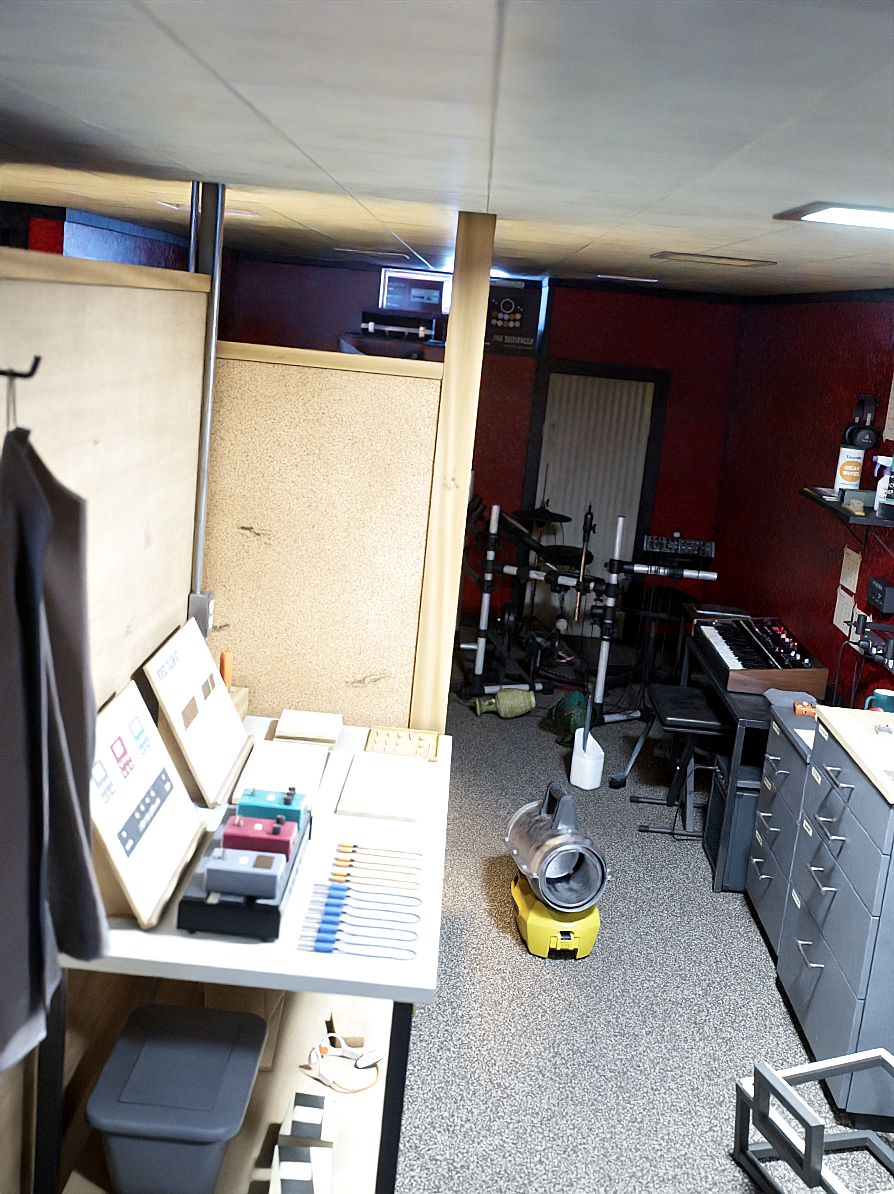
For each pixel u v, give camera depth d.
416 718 3.408
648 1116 3.218
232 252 8.204
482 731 6.043
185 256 6.967
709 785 5.620
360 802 2.847
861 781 3.299
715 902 4.468
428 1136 3.056
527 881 4.119
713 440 7.755
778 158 1.705
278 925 2.215
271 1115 2.670
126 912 2.254
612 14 1.000
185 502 3.081
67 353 2.080
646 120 1.501
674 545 6.073
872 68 1.109
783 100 1.287
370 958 2.201
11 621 1.649
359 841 2.672
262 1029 2.615
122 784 2.346
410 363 3.224
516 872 4.255
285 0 1.064
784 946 3.842
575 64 1.212
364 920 2.334
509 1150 3.034
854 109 1.299
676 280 6.175
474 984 3.766
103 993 2.754
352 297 8.494
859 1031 3.191
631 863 4.723
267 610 3.367
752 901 4.357
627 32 1.056
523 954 3.972
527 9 1.011
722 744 5.848
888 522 4.282
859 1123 3.243
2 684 1.652
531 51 1.168
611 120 1.526
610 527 7.877
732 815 4.490
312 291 8.493
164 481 2.843
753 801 4.472
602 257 4.708
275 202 3.505
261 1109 2.687
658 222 2.913
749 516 6.908
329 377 3.243
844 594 5.093
